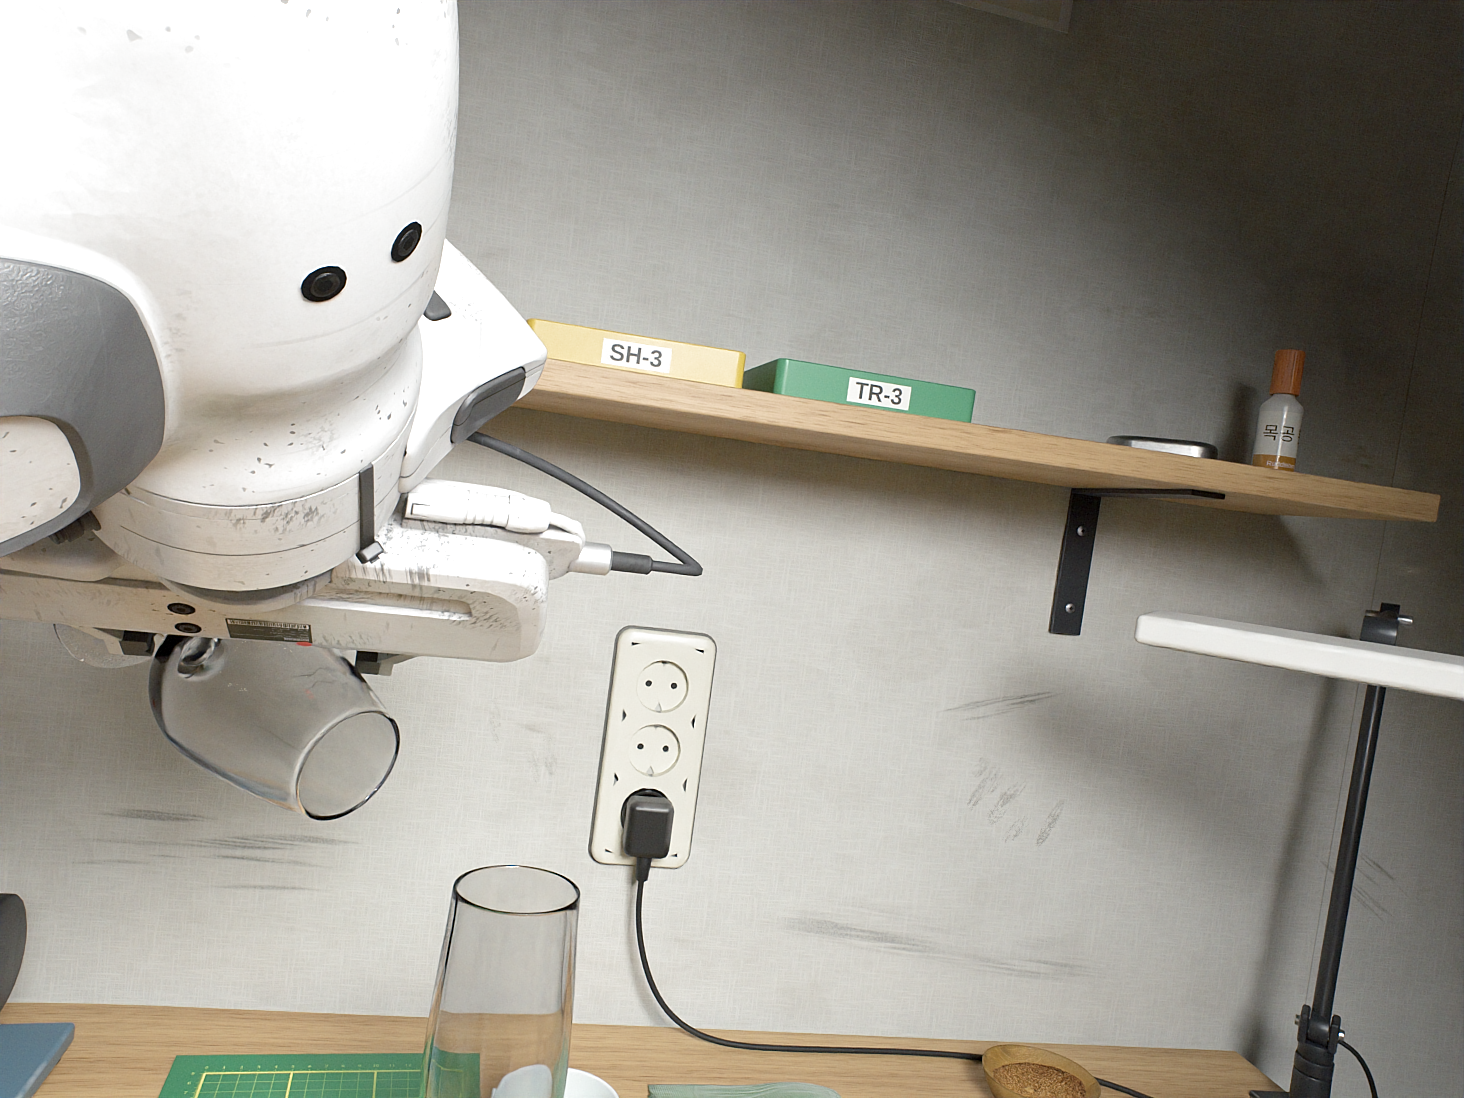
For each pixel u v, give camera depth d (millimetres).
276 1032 696
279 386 202
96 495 188
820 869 803
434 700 742
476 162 718
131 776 711
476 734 749
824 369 624
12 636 691
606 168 734
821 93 756
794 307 765
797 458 774
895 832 811
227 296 177
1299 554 853
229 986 733
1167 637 564
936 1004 829
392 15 156
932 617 803
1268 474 653
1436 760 892
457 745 747
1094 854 843
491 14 713
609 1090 583
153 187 155
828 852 803
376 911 747
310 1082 641
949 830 819
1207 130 810
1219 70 808
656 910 783
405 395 252
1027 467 666
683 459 760
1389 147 838
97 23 135
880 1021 822
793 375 620
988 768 821
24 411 159
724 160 748
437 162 188
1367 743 770
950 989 830
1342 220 836
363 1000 750
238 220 165
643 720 759
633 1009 786
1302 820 874
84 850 709
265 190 162
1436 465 869
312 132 159
